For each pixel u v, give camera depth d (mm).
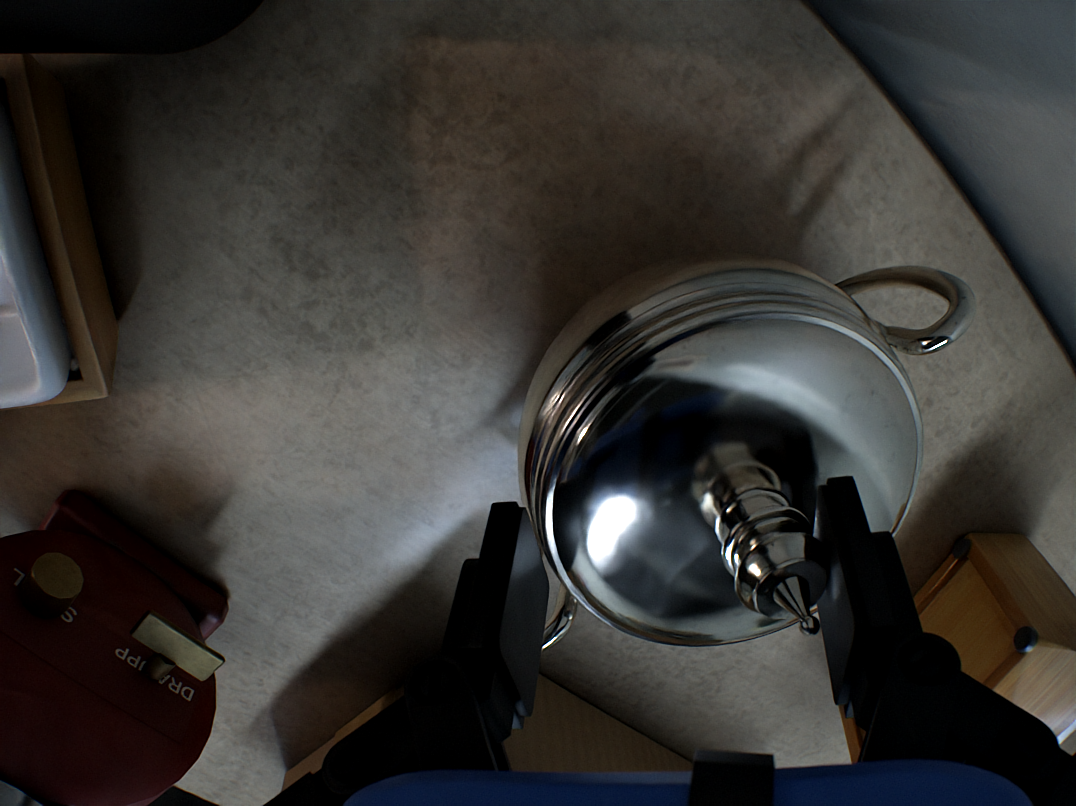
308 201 186
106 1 91
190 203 182
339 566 252
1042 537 275
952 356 225
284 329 205
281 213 187
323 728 300
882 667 106
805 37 170
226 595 256
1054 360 228
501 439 229
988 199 209
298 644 272
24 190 142
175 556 245
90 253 173
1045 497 263
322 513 240
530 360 216
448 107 176
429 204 189
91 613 196
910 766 76
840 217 198
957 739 93
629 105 179
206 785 324
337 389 216
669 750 320
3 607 170
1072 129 131
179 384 211
